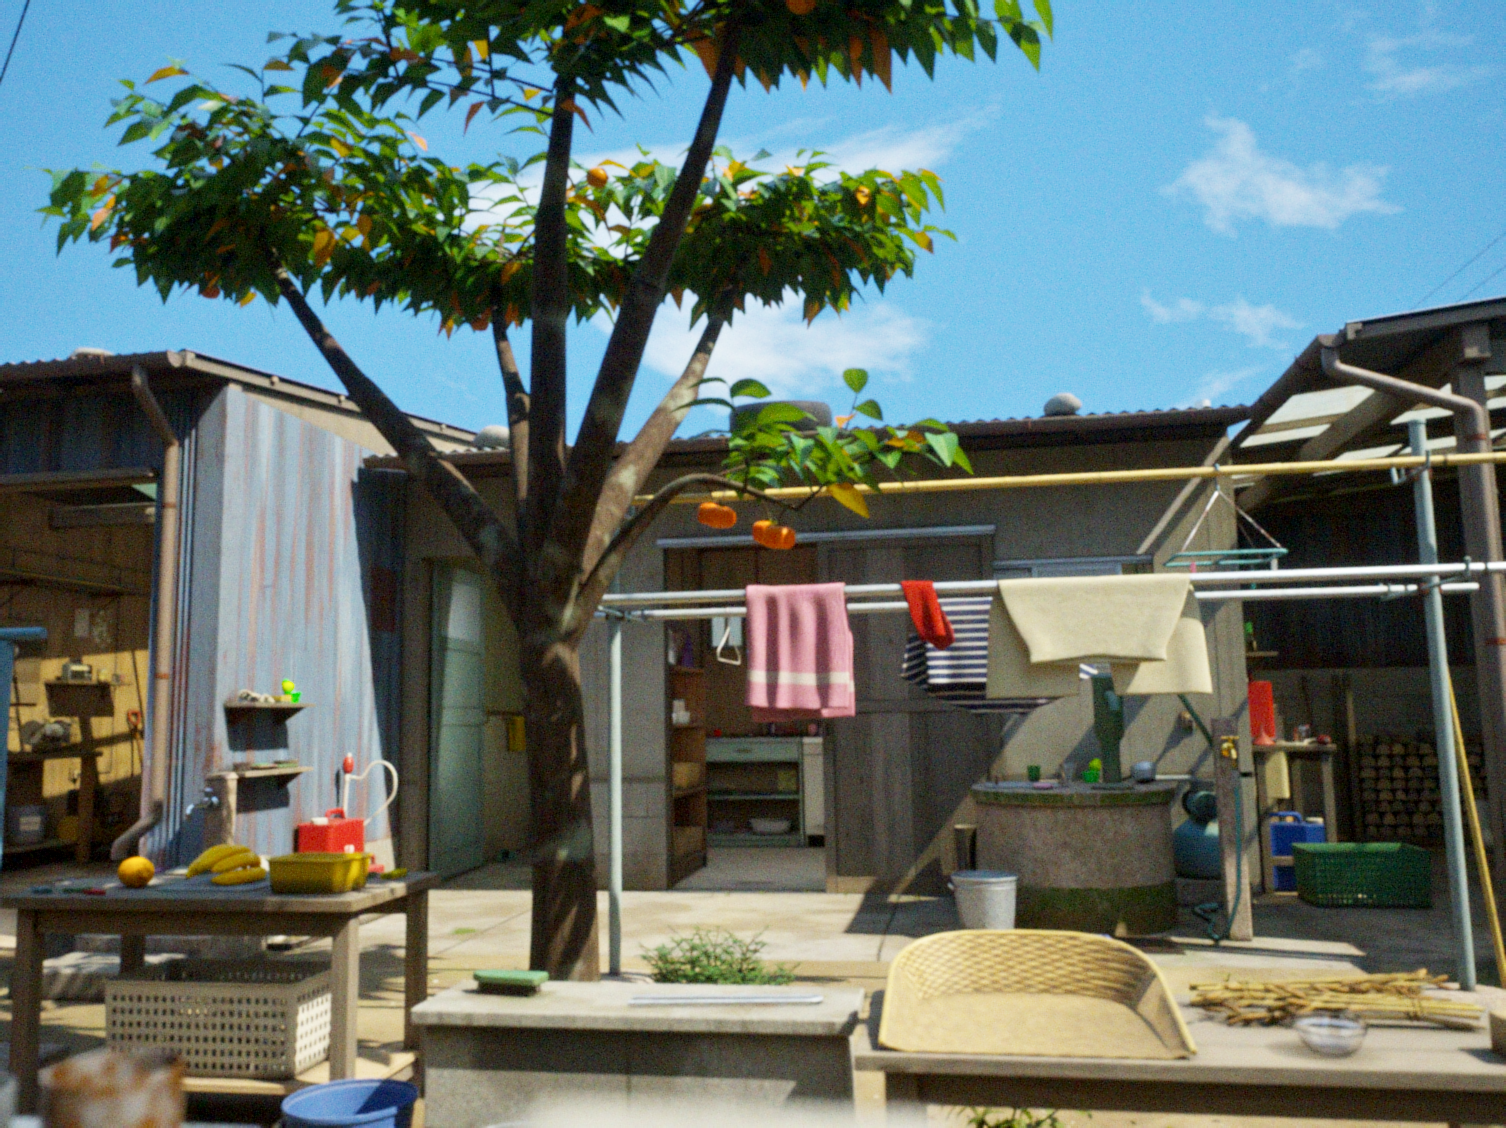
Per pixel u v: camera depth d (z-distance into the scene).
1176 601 3.383
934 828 6.345
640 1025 2.154
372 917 5.779
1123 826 5.111
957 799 6.342
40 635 3.206
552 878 2.919
